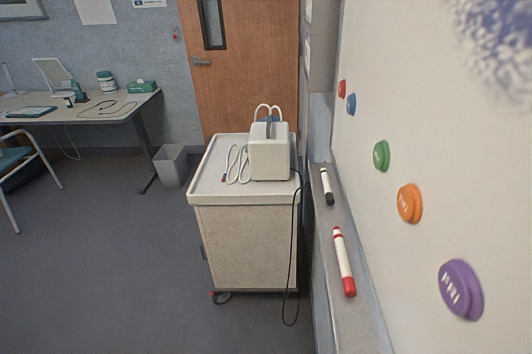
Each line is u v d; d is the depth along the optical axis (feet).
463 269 0.604
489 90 0.539
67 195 8.069
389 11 1.041
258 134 3.676
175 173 7.851
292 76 7.843
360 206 1.487
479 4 0.560
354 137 1.593
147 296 5.307
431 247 0.764
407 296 0.922
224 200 3.585
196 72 7.835
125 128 9.419
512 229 0.490
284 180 3.872
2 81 8.589
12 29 7.751
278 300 5.157
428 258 0.781
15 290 5.505
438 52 0.715
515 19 0.474
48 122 6.576
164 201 7.695
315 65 2.211
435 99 0.733
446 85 0.682
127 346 4.568
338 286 1.348
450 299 0.627
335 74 2.076
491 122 0.535
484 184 0.557
